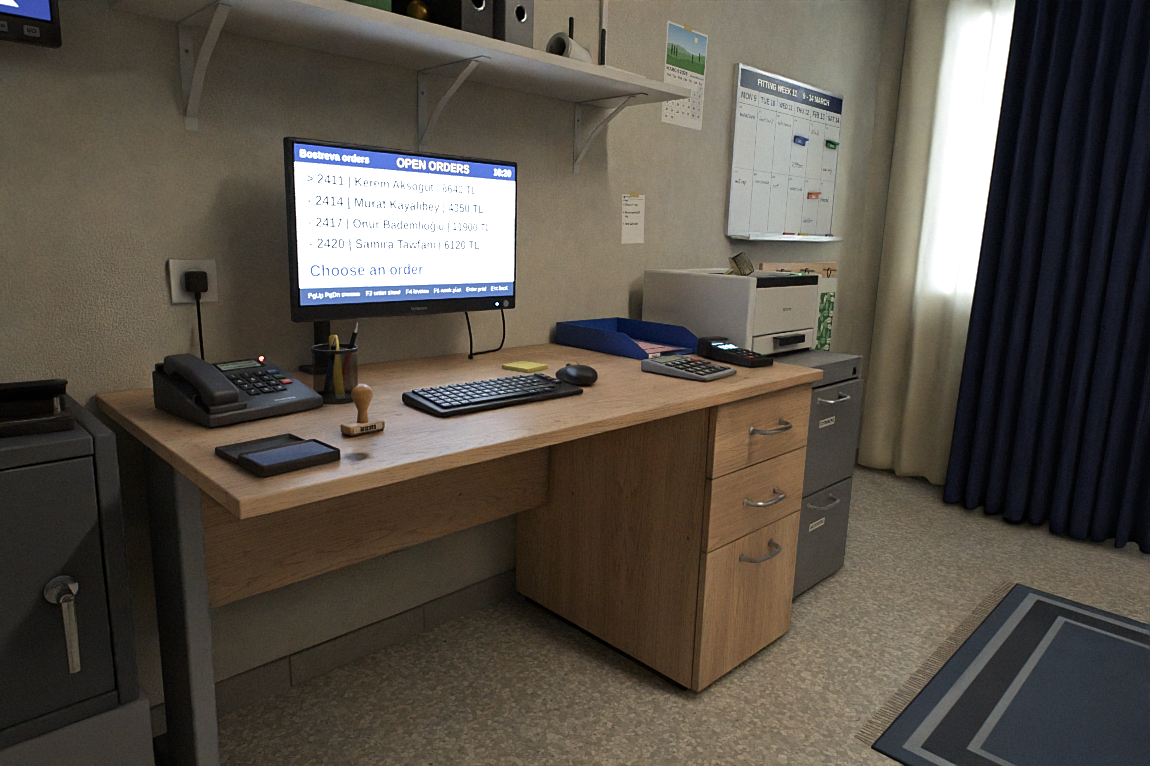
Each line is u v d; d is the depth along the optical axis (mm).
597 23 2048
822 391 2044
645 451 1704
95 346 1328
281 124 1494
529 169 1961
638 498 1736
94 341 1326
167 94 1345
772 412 1710
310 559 1514
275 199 1510
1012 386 2745
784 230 2877
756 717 1644
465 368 1685
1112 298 2478
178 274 1396
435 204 1580
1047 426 2676
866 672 1828
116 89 1289
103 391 1348
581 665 1819
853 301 3430
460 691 1703
